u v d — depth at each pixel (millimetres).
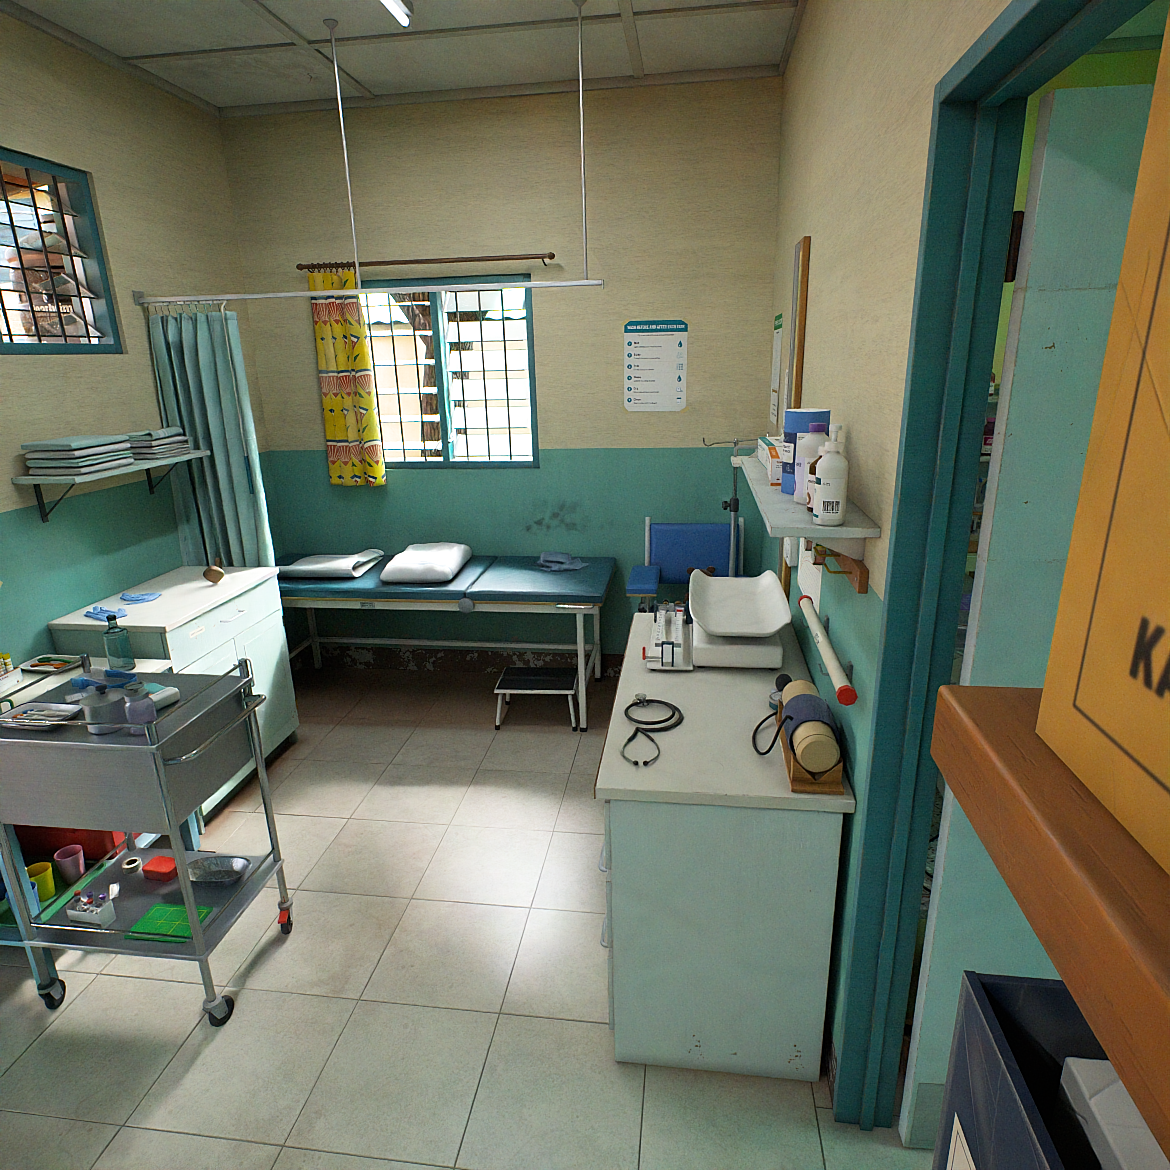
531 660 4128
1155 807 126
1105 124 1040
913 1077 1583
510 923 2333
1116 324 140
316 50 2834
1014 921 1444
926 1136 1627
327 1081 1836
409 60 2978
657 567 3622
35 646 2565
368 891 2489
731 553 3034
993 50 901
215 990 2112
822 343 2072
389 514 3980
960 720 180
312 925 2346
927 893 1706
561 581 3445
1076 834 135
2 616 2440
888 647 1352
